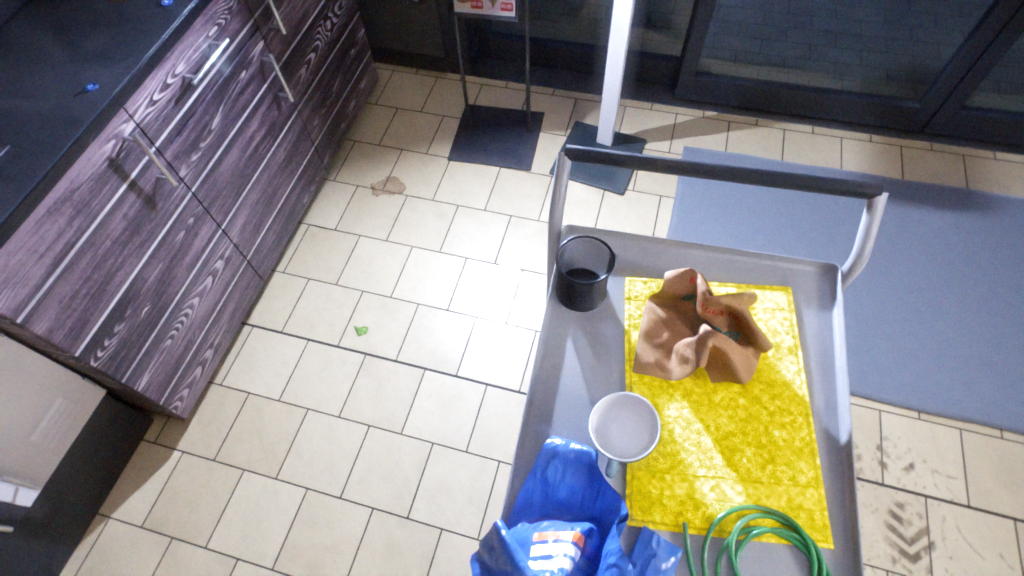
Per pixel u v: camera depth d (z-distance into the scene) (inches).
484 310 76.54
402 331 75.62
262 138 69.54
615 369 34.59
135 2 54.60
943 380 68.31
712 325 33.76
